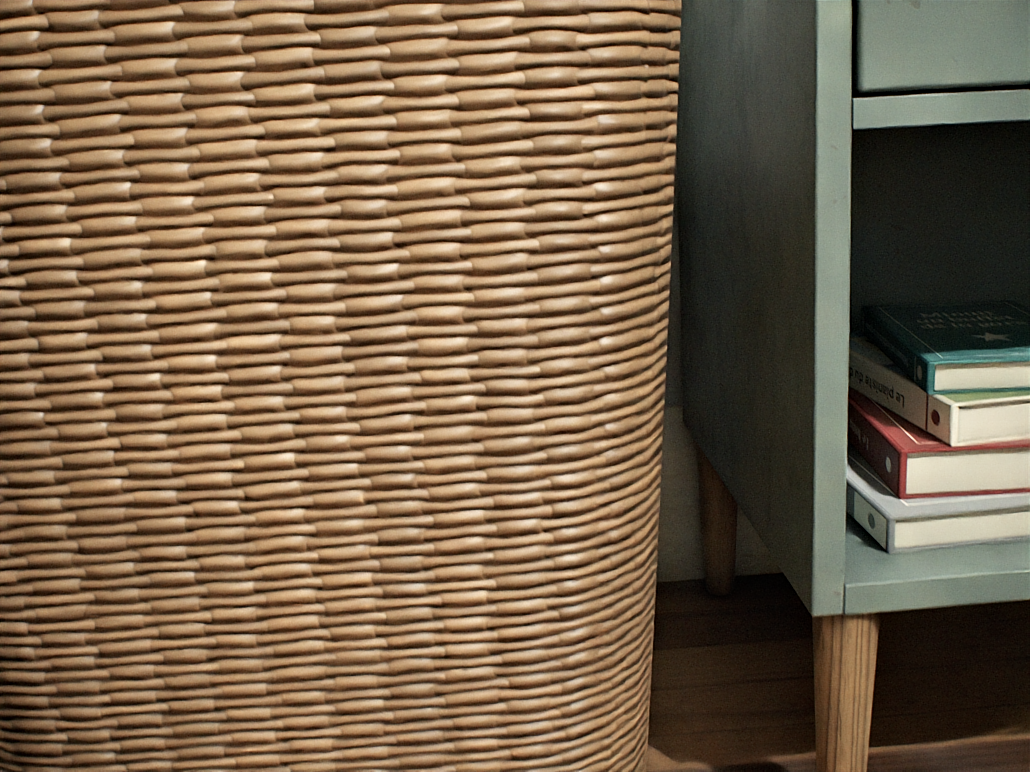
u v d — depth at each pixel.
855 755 0.608
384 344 0.454
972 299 0.908
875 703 0.760
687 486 0.953
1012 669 0.790
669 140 0.473
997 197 0.887
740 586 0.956
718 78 0.706
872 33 0.499
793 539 0.603
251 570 0.483
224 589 0.486
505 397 0.463
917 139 0.873
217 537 0.478
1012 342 0.660
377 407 0.462
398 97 0.423
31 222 0.432
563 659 0.508
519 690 0.509
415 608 0.493
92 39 0.411
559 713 0.516
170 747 0.511
